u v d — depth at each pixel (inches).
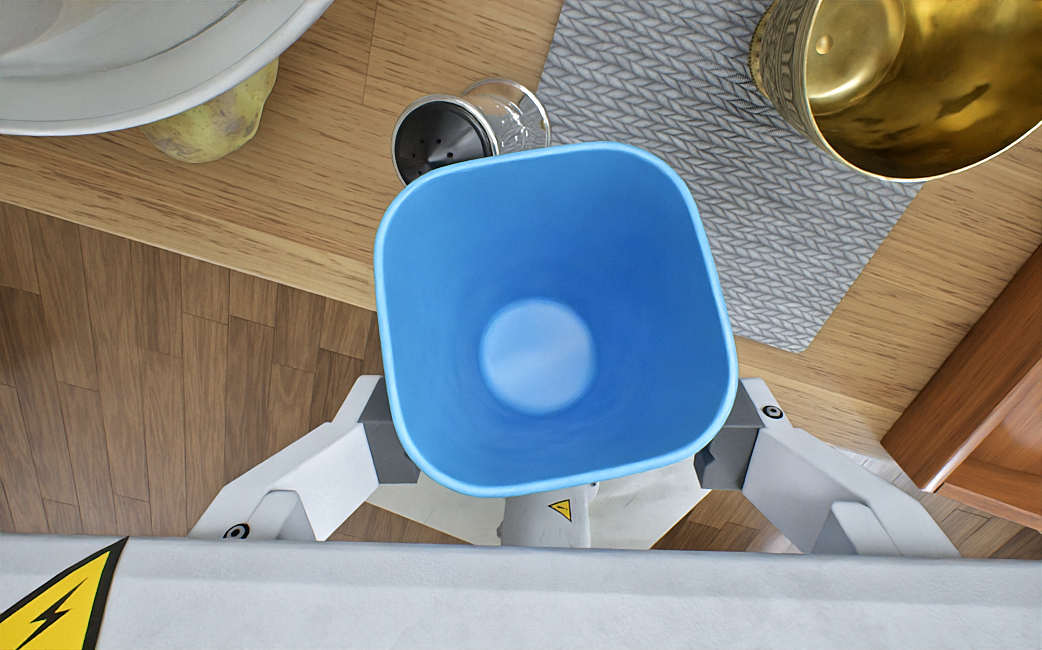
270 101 9.25
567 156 3.74
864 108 7.66
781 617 2.00
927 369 11.31
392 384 3.30
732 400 3.29
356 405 3.80
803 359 11.34
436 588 2.14
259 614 2.07
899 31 7.39
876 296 10.52
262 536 2.74
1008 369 9.77
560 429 5.31
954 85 6.63
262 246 10.66
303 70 8.97
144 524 67.58
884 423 12.09
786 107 6.35
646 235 4.39
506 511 20.16
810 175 9.22
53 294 50.78
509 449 4.40
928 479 10.84
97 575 2.24
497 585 2.15
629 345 5.57
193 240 10.67
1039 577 2.13
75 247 48.11
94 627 2.04
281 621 2.04
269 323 51.17
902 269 10.20
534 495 19.60
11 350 54.48
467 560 2.29
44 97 5.26
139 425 58.89
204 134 7.95
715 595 2.08
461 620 2.02
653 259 4.42
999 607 2.00
